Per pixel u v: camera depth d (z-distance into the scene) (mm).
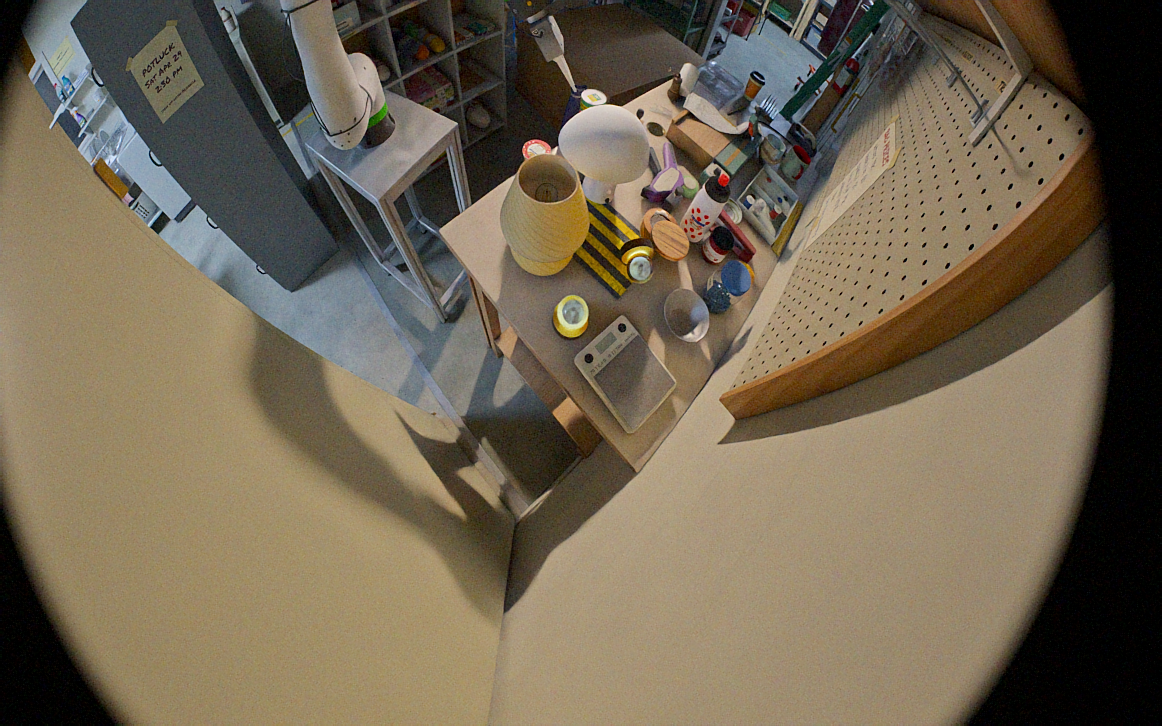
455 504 729
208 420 177
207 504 128
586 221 644
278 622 117
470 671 245
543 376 1304
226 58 768
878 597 70
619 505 554
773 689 79
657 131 1004
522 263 715
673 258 731
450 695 188
